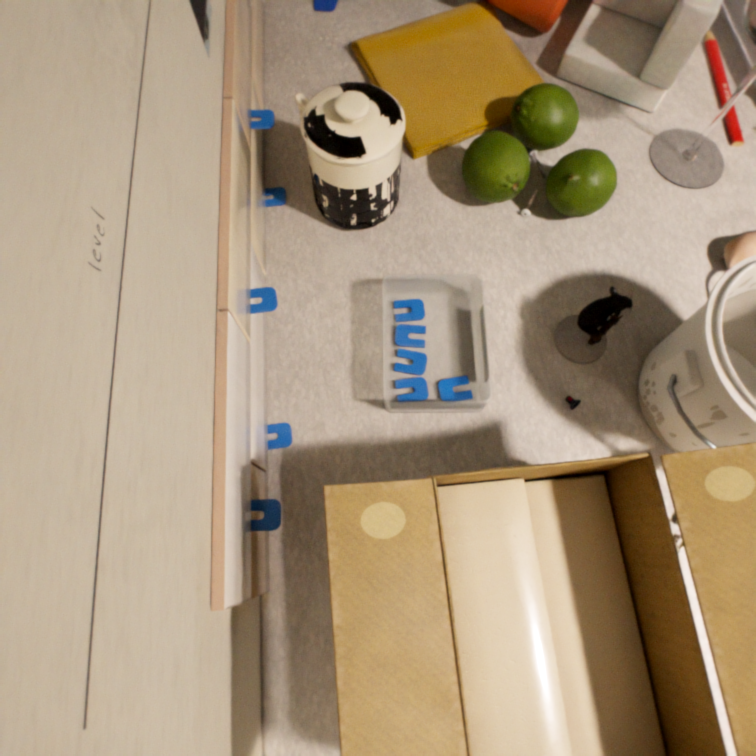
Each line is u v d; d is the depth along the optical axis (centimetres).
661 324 47.1
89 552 16.7
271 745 36.5
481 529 32.1
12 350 13.7
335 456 43.2
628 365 45.9
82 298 17.5
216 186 36.2
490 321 47.2
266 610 39.4
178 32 29.9
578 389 45.1
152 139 24.8
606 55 53.4
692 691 27.1
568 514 34.1
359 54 56.5
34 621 13.7
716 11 44.0
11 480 13.3
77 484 16.3
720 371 32.3
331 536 26.1
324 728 36.9
